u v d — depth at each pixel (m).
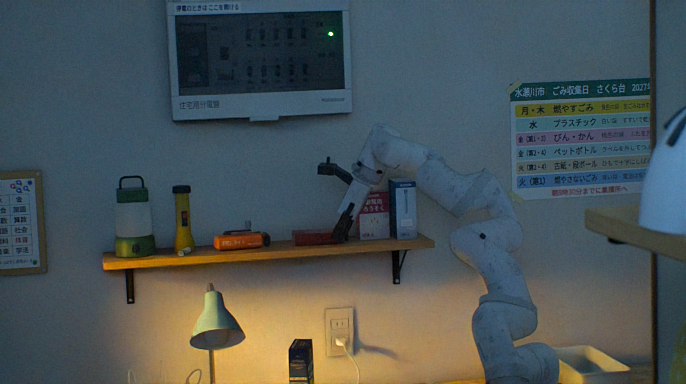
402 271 3.406
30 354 3.232
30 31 3.146
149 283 3.273
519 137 3.431
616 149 3.491
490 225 2.784
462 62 3.377
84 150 3.204
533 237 3.471
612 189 3.501
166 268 3.278
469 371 3.476
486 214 3.437
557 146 3.455
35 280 3.214
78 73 3.180
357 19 3.308
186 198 3.174
